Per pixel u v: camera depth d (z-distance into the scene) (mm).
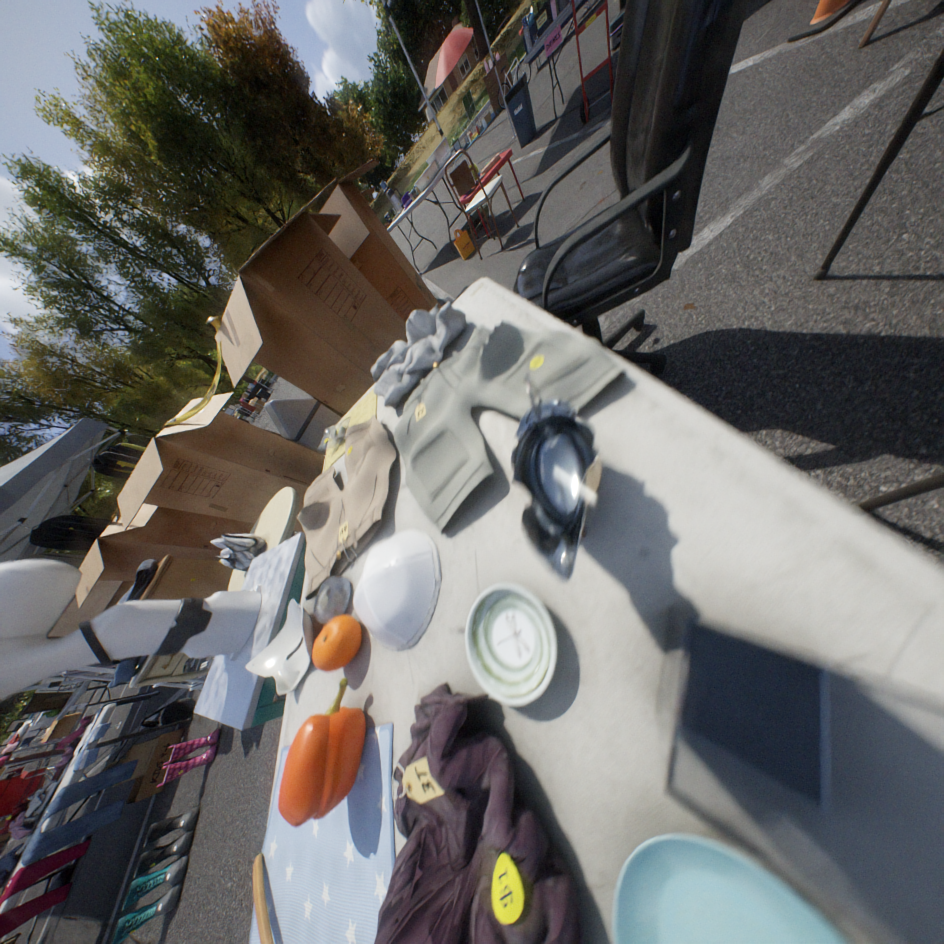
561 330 328
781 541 150
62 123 12782
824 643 126
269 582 611
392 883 149
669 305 1105
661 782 138
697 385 896
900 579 120
